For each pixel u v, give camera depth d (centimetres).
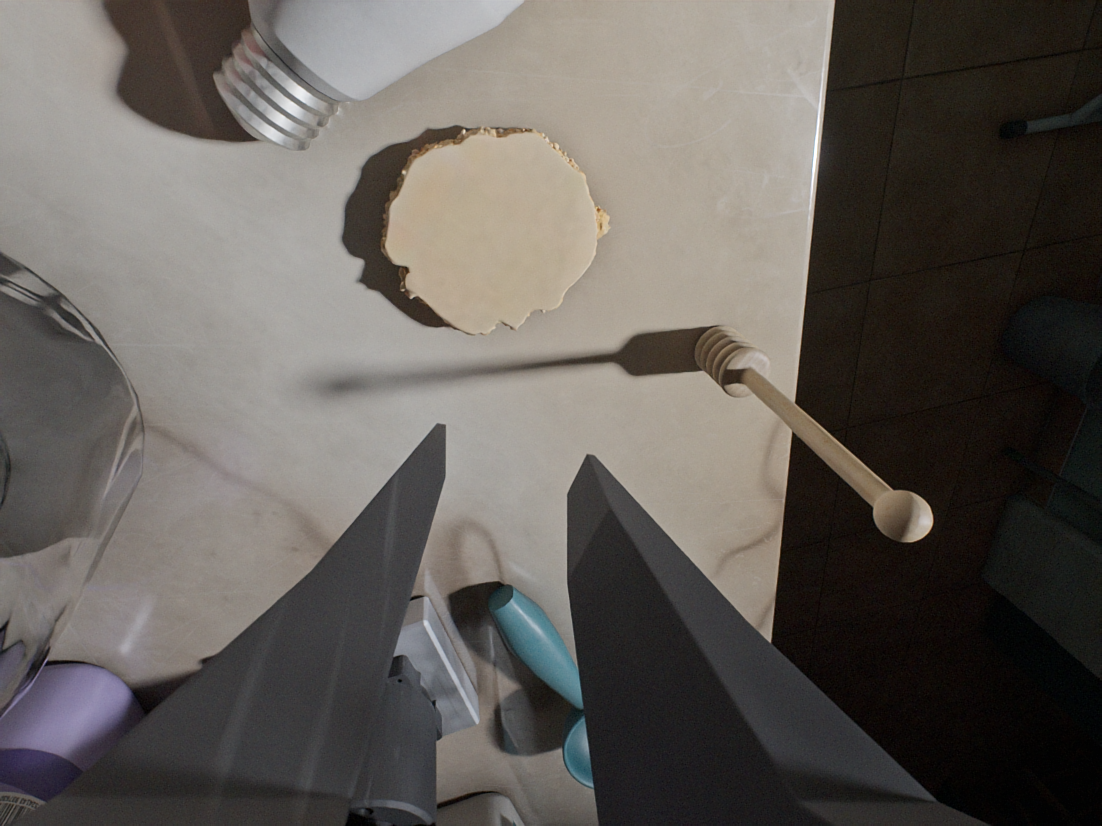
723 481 26.1
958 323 138.4
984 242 128.7
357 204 17.5
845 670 204.3
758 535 28.3
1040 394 155.9
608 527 8.1
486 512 24.2
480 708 30.5
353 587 5.2
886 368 140.7
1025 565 173.9
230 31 14.9
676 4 16.6
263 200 16.9
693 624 6.4
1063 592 163.2
